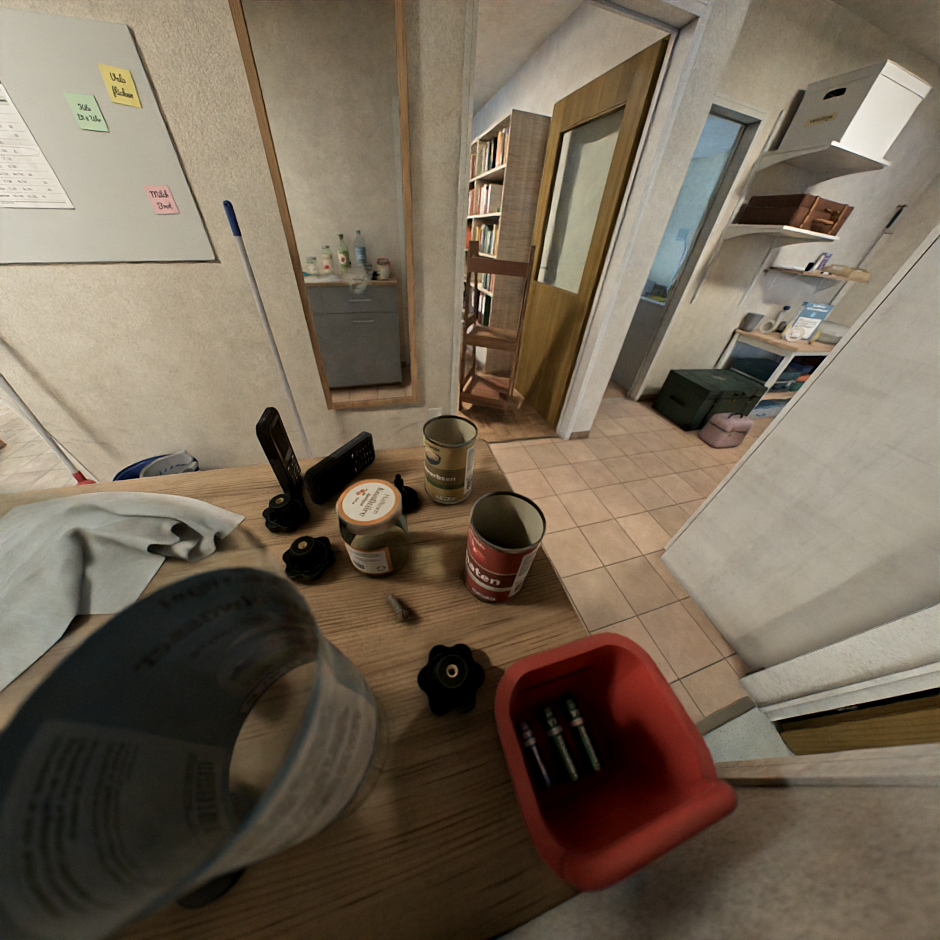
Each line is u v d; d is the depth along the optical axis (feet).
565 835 0.483
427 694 0.780
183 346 3.870
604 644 0.657
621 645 0.656
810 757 0.660
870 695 2.221
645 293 14.658
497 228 7.881
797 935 0.304
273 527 1.180
